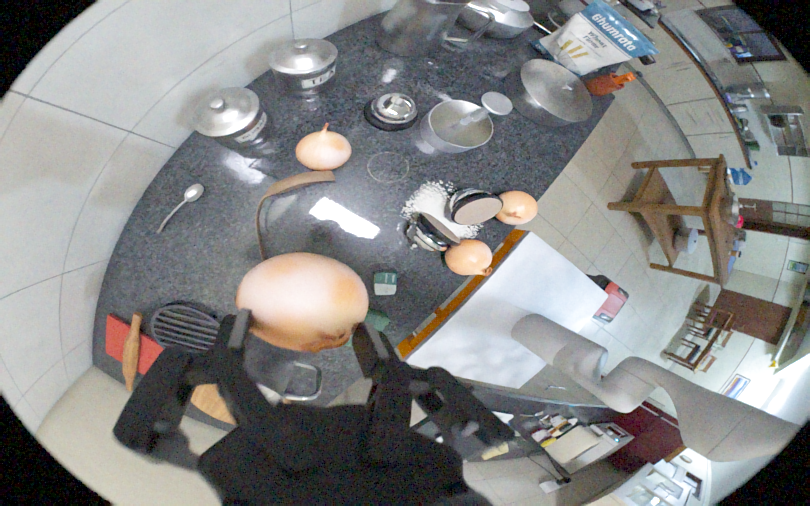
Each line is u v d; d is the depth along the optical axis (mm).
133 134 196
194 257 370
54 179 105
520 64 435
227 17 127
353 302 141
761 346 1792
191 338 374
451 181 458
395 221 449
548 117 429
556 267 533
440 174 450
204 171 345
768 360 1426
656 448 741
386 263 461
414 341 524
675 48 829
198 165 339
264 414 56
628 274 1951
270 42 244
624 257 1878
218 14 111
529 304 535
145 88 146
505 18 314
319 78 307
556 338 431
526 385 915
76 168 134
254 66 283
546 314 558
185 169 333
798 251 1341
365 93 382
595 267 1785
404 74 388
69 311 209
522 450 852
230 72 253
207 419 425
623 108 1588
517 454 859
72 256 196
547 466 826
